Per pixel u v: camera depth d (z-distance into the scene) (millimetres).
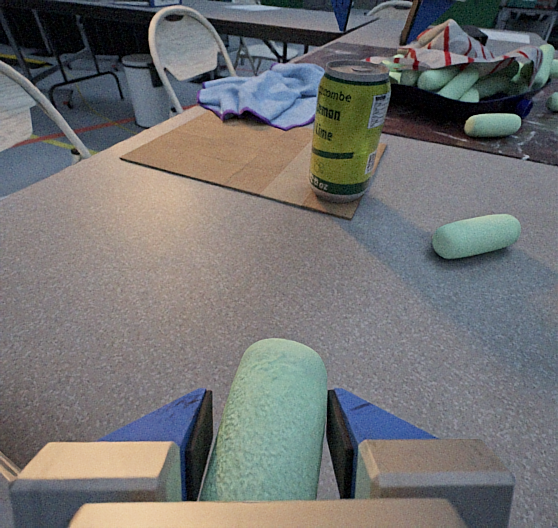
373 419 86
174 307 237
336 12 239
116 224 308
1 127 754
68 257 271
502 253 300
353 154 302
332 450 96
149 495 60
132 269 264
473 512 63
